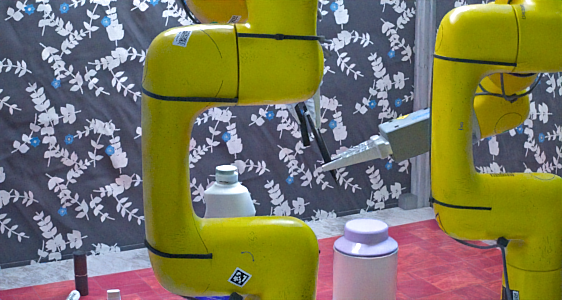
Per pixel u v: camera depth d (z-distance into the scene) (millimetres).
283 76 989
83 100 1755
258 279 1047
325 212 2027
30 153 1731
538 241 1215
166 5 1788
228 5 1101
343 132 2007
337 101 1986
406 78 2048
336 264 1569
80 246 1808
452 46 1173
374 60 2005
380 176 2069
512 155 1849
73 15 1715
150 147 1001
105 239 1827
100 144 1786
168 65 975
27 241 1760
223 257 1037
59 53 1718
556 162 1742
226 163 1906
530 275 1224
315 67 996
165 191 1005
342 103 1992
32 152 1732
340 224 1999
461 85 1173
